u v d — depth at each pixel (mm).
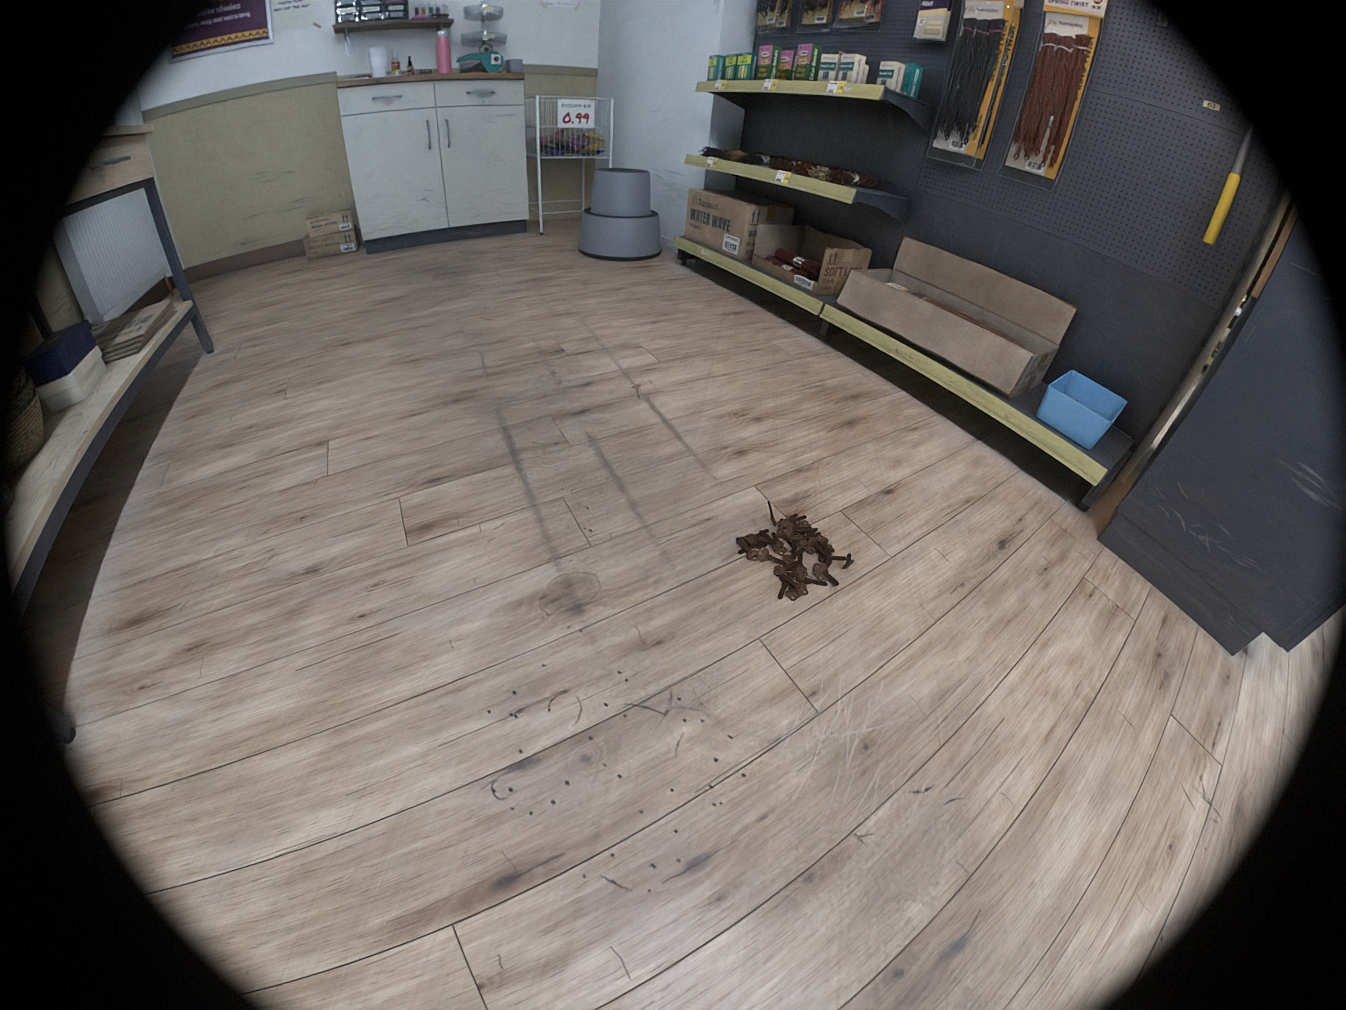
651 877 414
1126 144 756
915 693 598
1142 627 693
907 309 1190
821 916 389
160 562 607
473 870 396
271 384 1069
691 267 2078
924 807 478
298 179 1878
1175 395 899
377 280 1740
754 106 1701
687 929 376
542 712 543
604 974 337
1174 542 722
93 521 637
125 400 697
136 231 1293
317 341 1275
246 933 286
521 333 1371
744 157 1556
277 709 482
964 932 365
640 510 833
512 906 376
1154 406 915
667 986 333
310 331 1332
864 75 1176
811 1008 318
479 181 2099
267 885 331
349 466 850
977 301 1221
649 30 1819
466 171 2033
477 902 373
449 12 1741
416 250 2121
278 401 1009
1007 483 1003
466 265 1917
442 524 762
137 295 1308
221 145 1546
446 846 410
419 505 790
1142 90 665
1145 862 390
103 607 515
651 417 1066
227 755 422
